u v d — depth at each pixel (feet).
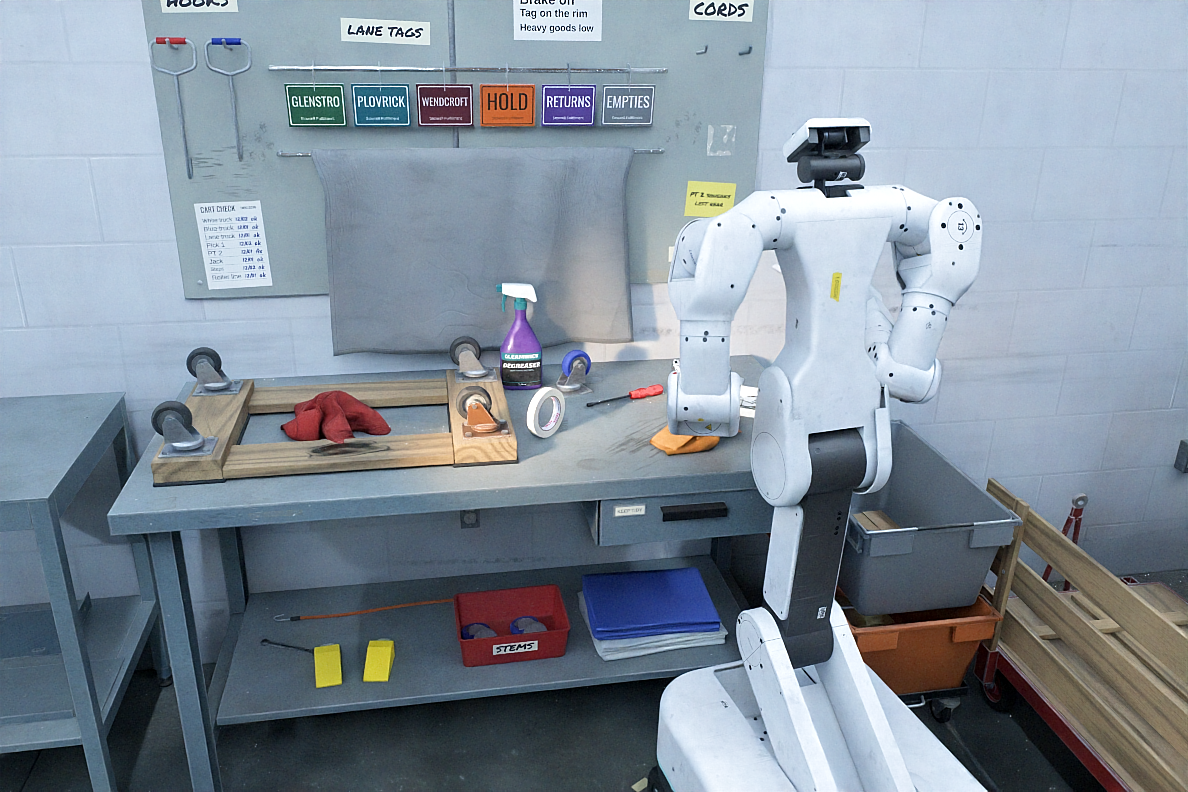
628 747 8.051
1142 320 9.494
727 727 6.505
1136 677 6.535
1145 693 6.457
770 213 5.255
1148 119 8.714
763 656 6.264
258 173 7.447
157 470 6.199
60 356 7.729
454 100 7.363
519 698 8.600
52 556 6.244
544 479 6.429
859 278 5.526
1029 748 8.117
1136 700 6.540
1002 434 9.687
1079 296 9.262
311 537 8.711
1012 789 7.683
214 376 7.272
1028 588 7.675
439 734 8.158
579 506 9.101
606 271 7.998
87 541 8.338
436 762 7.855
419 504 6.247
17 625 7.953
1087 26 8.290
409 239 7.629
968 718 8.451
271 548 8.679
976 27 8.115
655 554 9.453
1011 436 9.716
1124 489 10.235
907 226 5.567
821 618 6.310
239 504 6.039
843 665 6.305
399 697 7.412
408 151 7.419
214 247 7.586
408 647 7.992
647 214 8.132
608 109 7.612
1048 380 9.550
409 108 7.336
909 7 7.950
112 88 7.097
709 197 8.174
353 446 6.627
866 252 5.499
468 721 8.312
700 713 6.631
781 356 5.795
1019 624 7.802
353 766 7.799
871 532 7.147
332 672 7.571
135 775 7.669
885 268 8.778
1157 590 9.005
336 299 7.708
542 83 7.589
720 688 6.879
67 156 7.207
